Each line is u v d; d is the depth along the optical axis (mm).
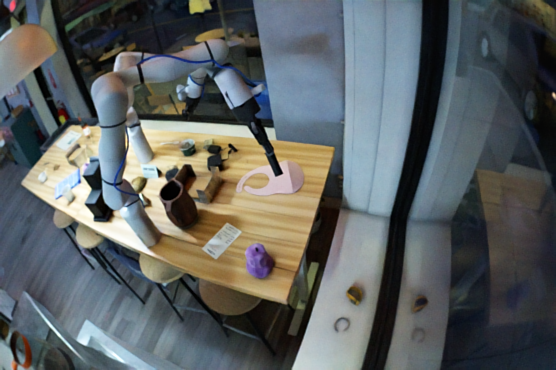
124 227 1155
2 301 1179
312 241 2208
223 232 1079
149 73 645
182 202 1028
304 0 1302
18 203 3134
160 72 651
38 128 3550
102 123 599
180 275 1313
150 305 1924
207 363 1569
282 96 1805
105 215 1195
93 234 1545
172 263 999
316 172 1248
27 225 2733
